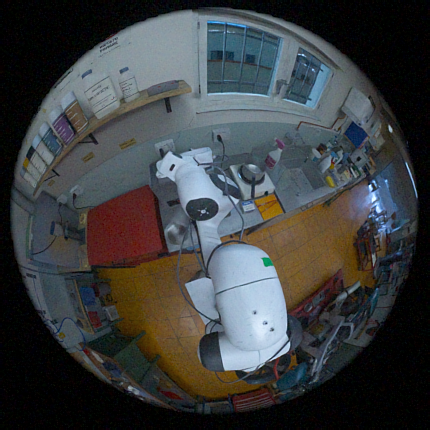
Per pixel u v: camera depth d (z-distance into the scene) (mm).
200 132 700
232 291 146
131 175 801
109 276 1325
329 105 516
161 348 957
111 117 252
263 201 828
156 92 261
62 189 480
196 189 257
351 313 436
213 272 197
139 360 531
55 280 416
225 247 216
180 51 198
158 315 1196
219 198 281
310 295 1254
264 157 998
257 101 609
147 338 1009
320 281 1350
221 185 301
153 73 268
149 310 1212
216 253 217
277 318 109
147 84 310
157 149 667
